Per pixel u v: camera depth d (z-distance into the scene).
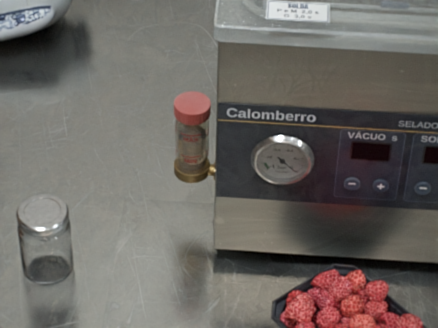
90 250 1.473
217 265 1.460
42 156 1.585
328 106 1.300
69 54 1.732
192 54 1.737
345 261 1.468
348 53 1.254
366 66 1.263
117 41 1.754
